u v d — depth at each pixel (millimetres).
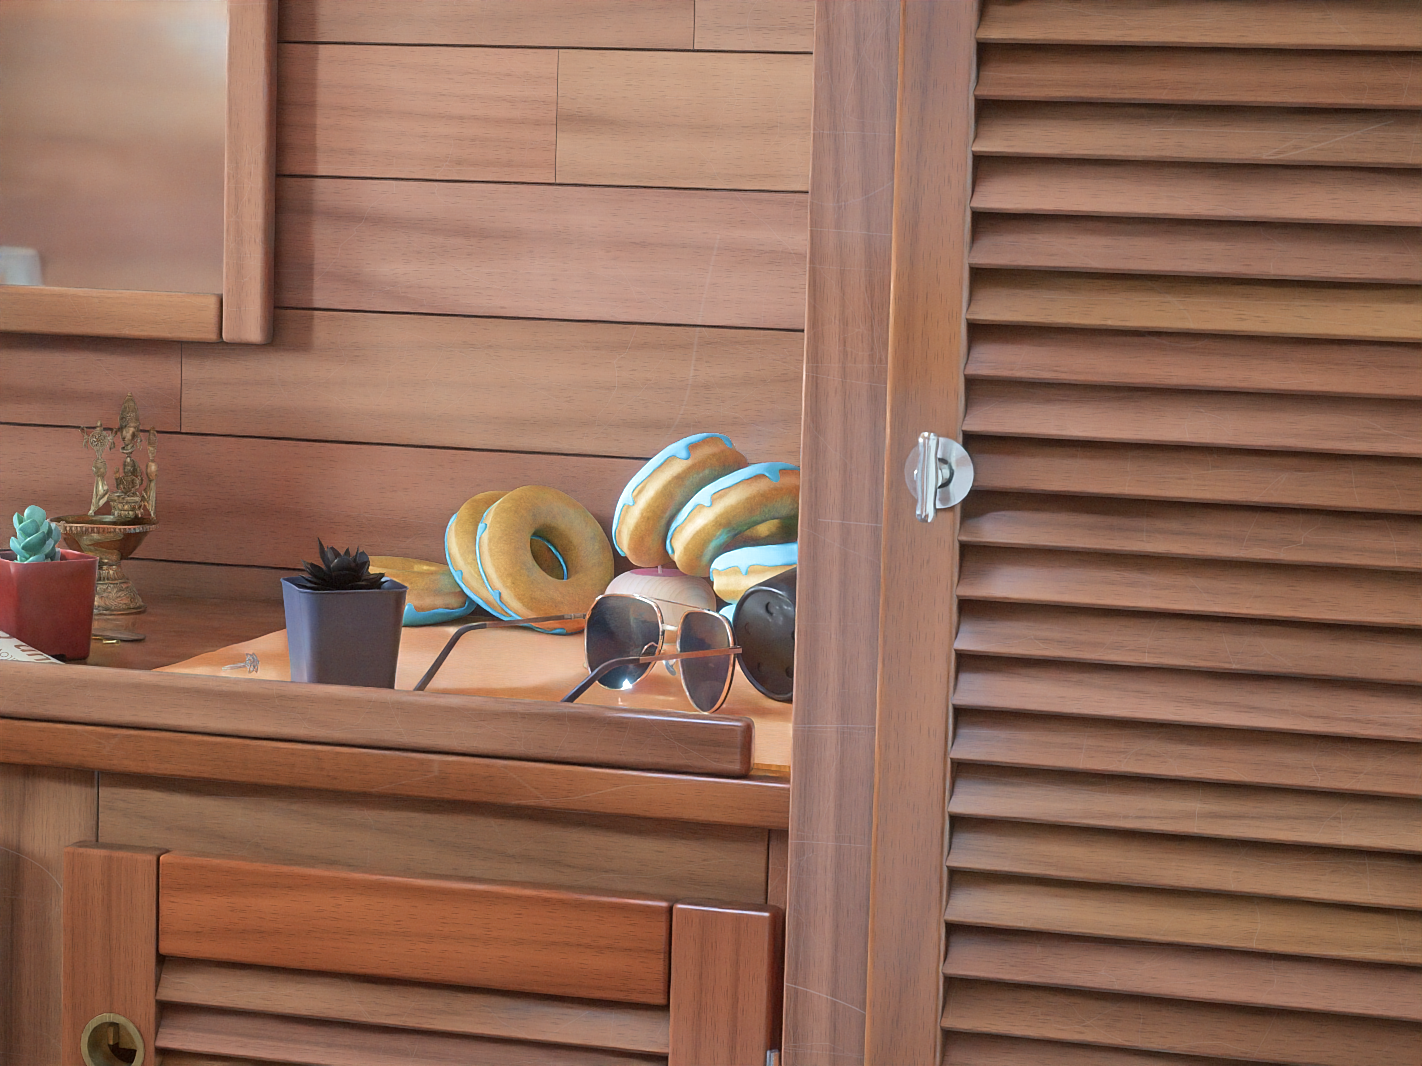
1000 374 1551
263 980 1852
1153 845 1562
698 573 2155
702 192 2242
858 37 1574
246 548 2358
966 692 1573
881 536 1595
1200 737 1551
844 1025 1623
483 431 2301
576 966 1791
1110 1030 1569
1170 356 1535
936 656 1572
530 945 1797
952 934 1593
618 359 2269
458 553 2223
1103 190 1535
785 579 1967
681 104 2240
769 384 2242
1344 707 1528
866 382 1589
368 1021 1828
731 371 2248
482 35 2274
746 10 2222
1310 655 1528
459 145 2286
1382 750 1529
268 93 2300
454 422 2306
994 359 1555
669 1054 1782
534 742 1783
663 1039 1785
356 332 2320
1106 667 1562
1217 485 1531
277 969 1853
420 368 2309
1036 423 1551
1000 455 1563
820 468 1600
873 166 1578
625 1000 1786
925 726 1576
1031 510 1562
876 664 1601
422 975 1816
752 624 1980
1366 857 1537
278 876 1834
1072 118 1539
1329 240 1513
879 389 1588
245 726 1828
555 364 2282
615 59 2250
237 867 1841
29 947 1903
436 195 2294
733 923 1764
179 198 2334
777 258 2232
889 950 1592
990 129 1547
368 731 1809
